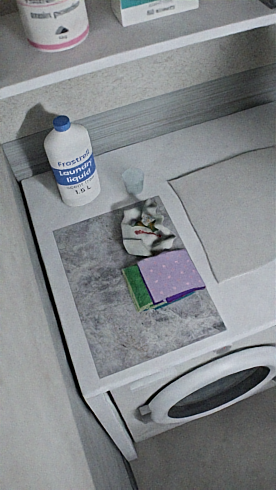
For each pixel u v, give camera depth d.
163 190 1.234
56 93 1.125
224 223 1.153
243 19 0.844
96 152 1.328
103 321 1.030
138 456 1.700
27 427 0.437
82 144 1.073
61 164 1.090
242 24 0.846
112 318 1.032
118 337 1.005
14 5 0.919
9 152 1.216
